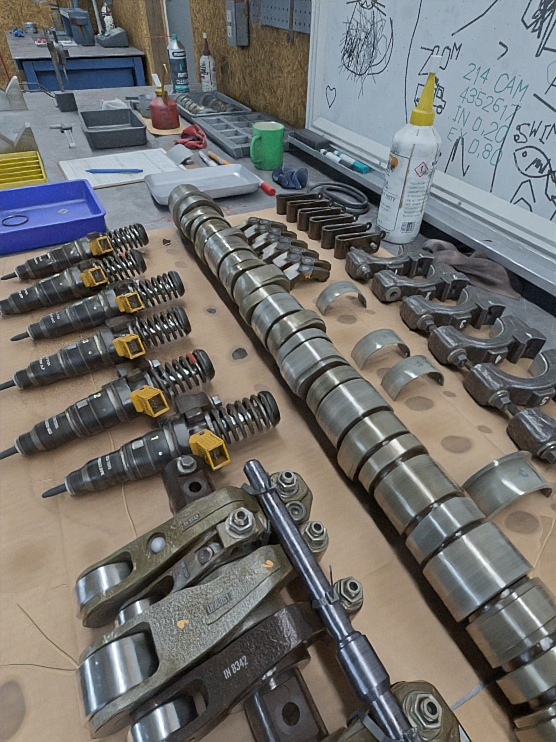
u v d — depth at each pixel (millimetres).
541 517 390
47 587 334
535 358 520
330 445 443
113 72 2609
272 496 319
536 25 591
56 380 492
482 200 746
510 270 680
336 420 392
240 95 1593
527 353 550
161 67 2603
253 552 283
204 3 1628
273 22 1218
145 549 301
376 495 359
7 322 581
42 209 855
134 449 386
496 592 276
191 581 284
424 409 484
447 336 530
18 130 1278
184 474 352
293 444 443
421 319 571
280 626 252
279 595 292
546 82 602
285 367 441
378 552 362
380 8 825
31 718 275
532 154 650
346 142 1030
